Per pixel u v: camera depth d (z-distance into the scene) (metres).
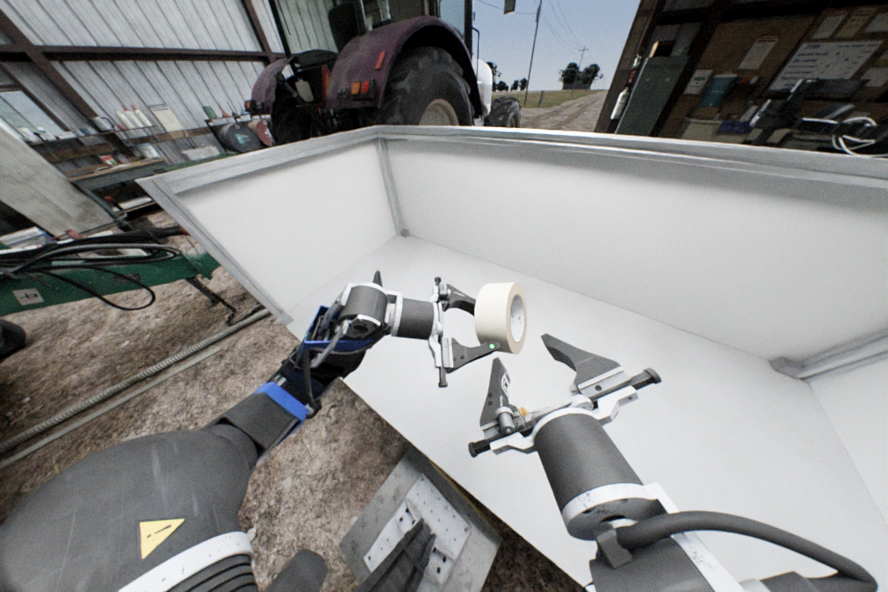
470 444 0.189
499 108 3.309
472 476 0.464
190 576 0.096
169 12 3.468
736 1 3.094
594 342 0.693
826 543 0.347
